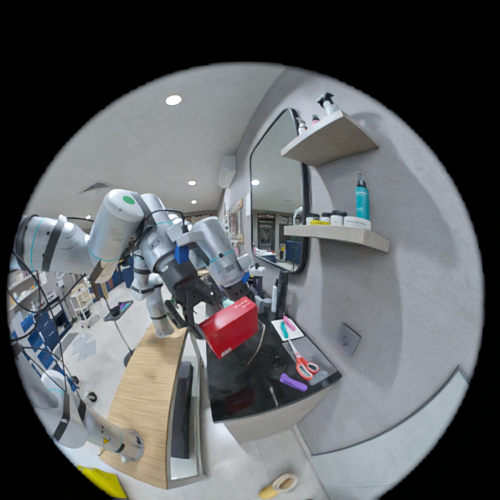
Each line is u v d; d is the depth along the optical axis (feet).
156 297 2.497
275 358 1.567
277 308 2.291
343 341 1.237
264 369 1.429
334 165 0.791
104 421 0.473
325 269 1.459
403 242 0.492
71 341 3.710
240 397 1.121
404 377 0.474
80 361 2.946
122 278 14.746
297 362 1.479
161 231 0.714
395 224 0.510
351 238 0.613
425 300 0.378
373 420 0.622
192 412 2.425
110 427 0.488
